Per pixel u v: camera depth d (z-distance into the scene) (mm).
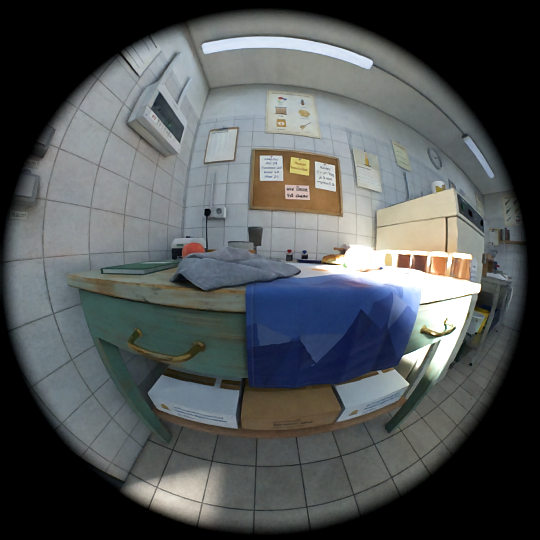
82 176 168
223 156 758
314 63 376
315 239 854
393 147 705
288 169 775
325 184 787
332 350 169
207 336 180
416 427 255
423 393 258
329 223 838
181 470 202
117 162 274
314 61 357
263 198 807
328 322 162
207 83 563
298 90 645
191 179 792
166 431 336
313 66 405
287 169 776
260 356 170
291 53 317
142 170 407
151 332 182
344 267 495
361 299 157
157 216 580
